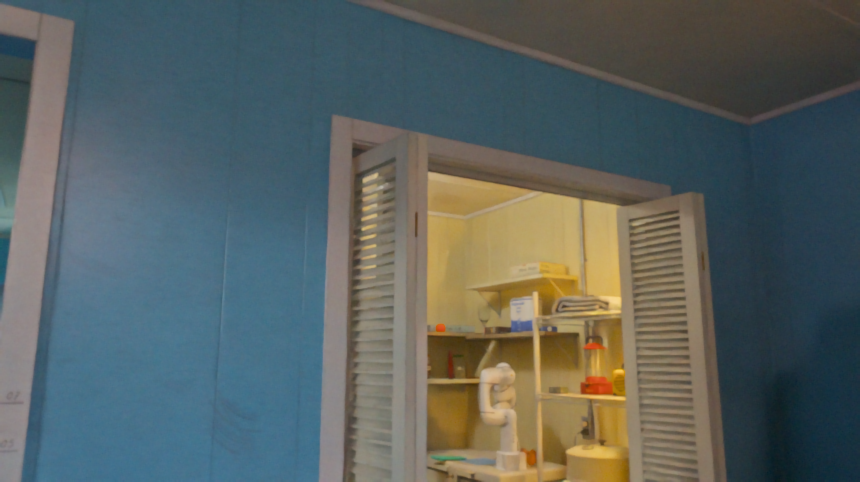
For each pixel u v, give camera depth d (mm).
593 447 2848
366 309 1603
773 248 2494
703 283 1979
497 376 3192
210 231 1446
